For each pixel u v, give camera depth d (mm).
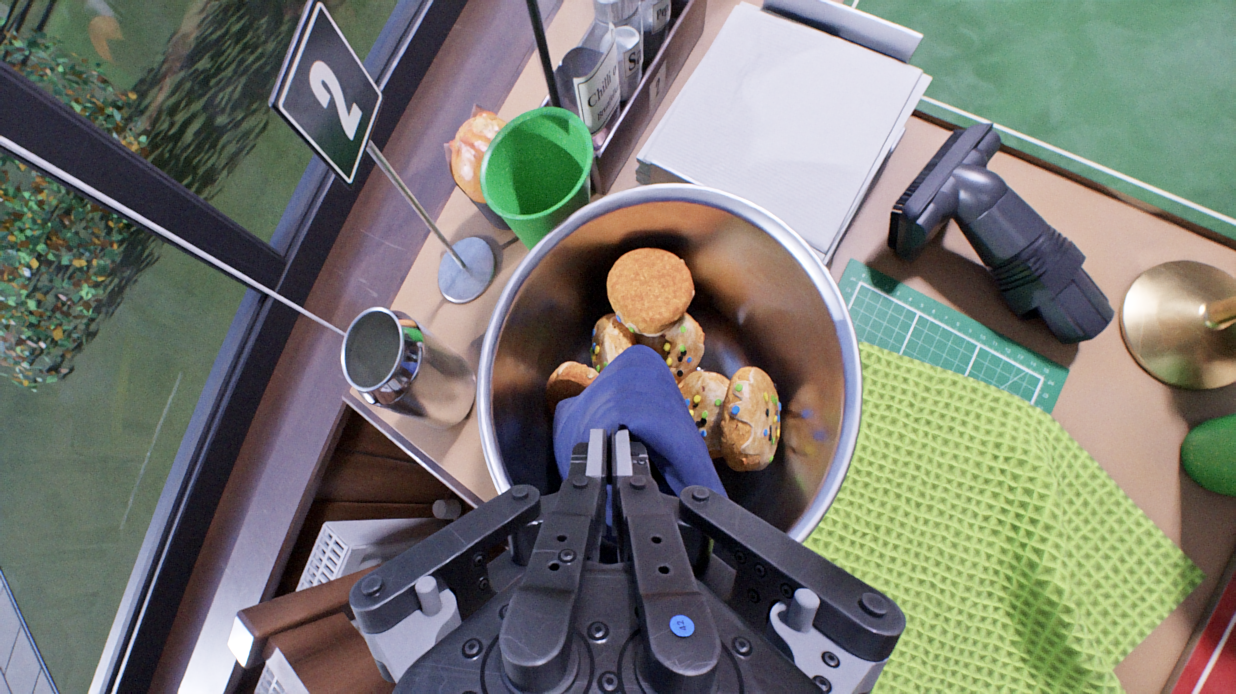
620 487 114
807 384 232
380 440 713
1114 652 212
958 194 227
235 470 617
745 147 263
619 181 339
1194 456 206
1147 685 207
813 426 222
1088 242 239
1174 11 231
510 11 571
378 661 88
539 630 64
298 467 579
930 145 274
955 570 241
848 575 77
